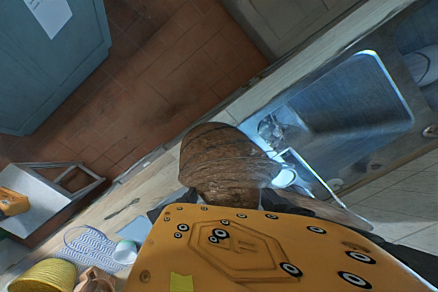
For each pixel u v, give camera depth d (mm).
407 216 291
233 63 1019
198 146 164
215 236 63
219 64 1020
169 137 1187
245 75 1043
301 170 439
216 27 952
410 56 396
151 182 377
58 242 441
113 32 957
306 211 80
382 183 362
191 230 71
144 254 64
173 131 1171
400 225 287
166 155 353
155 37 967
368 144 372
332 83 361
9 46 571
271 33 846
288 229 58
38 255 459
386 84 309
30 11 529
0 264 1282
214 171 131
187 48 988
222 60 1012
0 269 1252
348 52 283
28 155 1230
